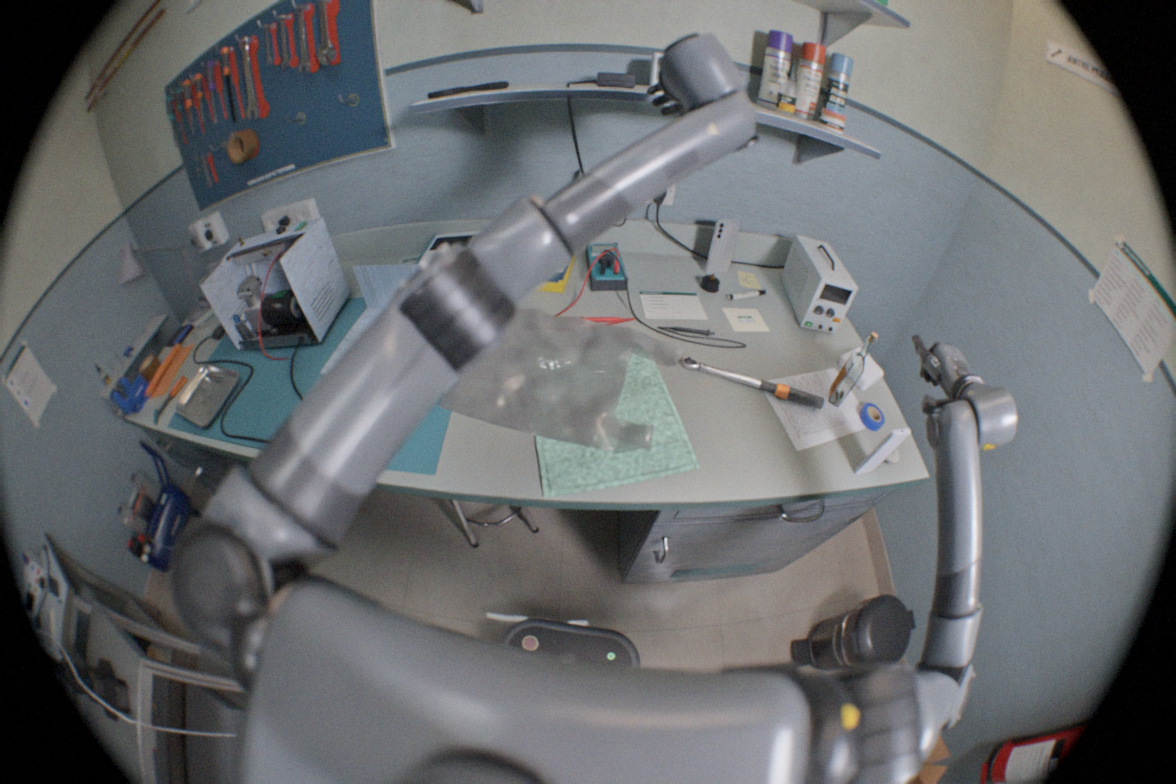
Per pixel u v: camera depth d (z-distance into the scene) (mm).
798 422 639
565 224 293
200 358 728
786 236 970
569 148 826
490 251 284
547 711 108
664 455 590
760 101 633
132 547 643
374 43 545
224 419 588
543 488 548
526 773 87
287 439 190
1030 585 387
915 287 1026
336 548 221
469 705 106
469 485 550
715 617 1147
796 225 937
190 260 935
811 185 834
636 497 546
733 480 563
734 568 1043
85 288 479
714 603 1184
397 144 785
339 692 98
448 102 540
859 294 1092
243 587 131
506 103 730
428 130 766
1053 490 398
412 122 743
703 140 286
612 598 1211
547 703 111
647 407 654
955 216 772
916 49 426
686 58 252
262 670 94
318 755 73
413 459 571
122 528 673
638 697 116
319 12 414
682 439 611
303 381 674
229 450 543
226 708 489
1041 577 355
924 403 340
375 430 224
